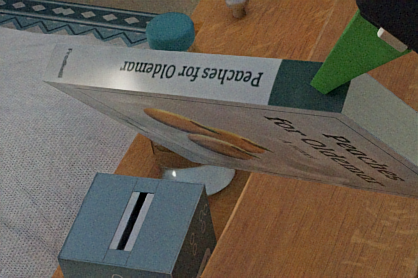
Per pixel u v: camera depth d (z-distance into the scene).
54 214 1.336
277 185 0.902
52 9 2.913
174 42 1.042
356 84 0.462
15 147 1.414
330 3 1.376
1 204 1.349
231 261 0.850
